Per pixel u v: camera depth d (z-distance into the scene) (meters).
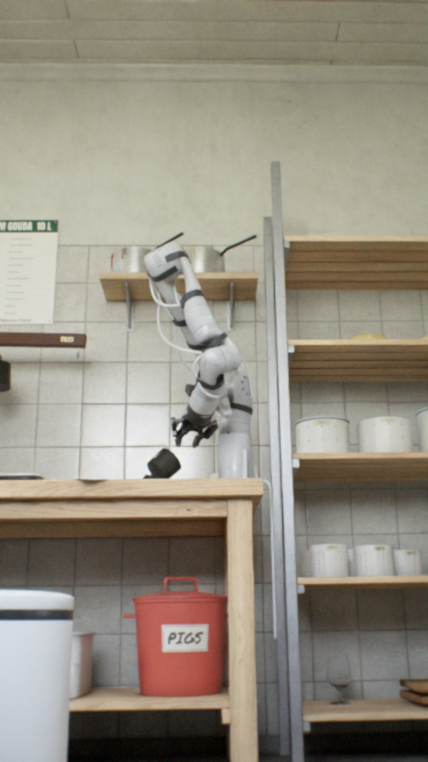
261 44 2.951
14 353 2.707
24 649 1.129
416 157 3.007
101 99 3.042
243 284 2.660
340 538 2.550
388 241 2.449
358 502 2.588
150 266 2.028
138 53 2.985
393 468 2.385
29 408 2.649
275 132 3.021
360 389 2.709
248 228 2.889
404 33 2.906
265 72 3.073
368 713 2.024
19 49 2.949
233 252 2.853
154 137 2.996
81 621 2.444
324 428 2.348
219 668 2.087
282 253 2.414
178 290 2.699
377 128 3.042
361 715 2.022
